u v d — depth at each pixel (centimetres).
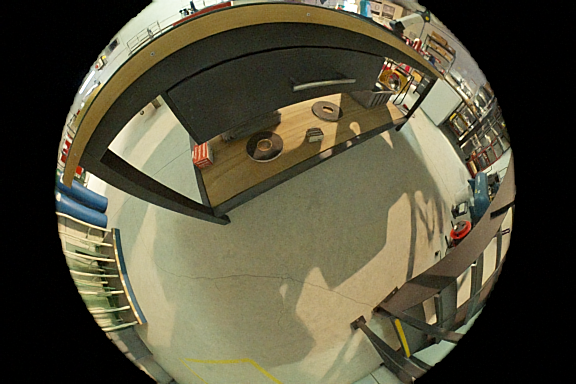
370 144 101.1
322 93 27.9
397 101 136.1
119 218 76.8
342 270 69.2
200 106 17.2
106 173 10.7
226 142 71.6
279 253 73.8
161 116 128.9
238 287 66.1
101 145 7.1
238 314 59.2
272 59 15.8
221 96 17.9
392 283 62.5
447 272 32.1
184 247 73.2
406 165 94.6
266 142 73.3
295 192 86.5
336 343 48.9
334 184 88.3
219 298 62.5
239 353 45.4
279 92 23.0
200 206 49.7
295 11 6.8
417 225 75.7
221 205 61.3
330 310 60.0
